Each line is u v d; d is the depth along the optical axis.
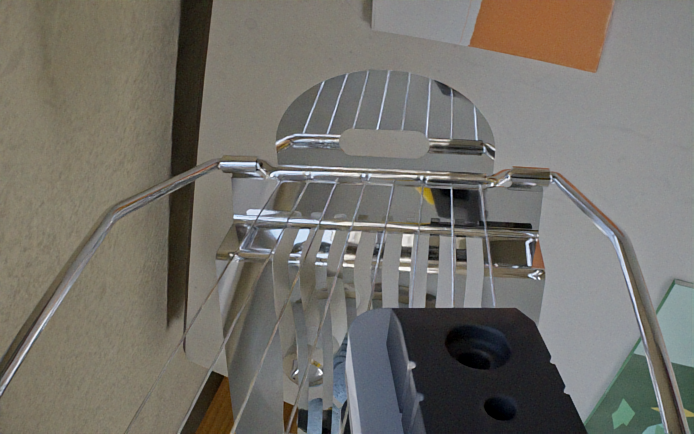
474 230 0.155
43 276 0.337
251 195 0.161
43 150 0.289
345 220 0.160
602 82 0.298
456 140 0.145
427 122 0.143
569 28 0.279
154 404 0.705
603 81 0.298
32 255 0.316
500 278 0.141
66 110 0.296
